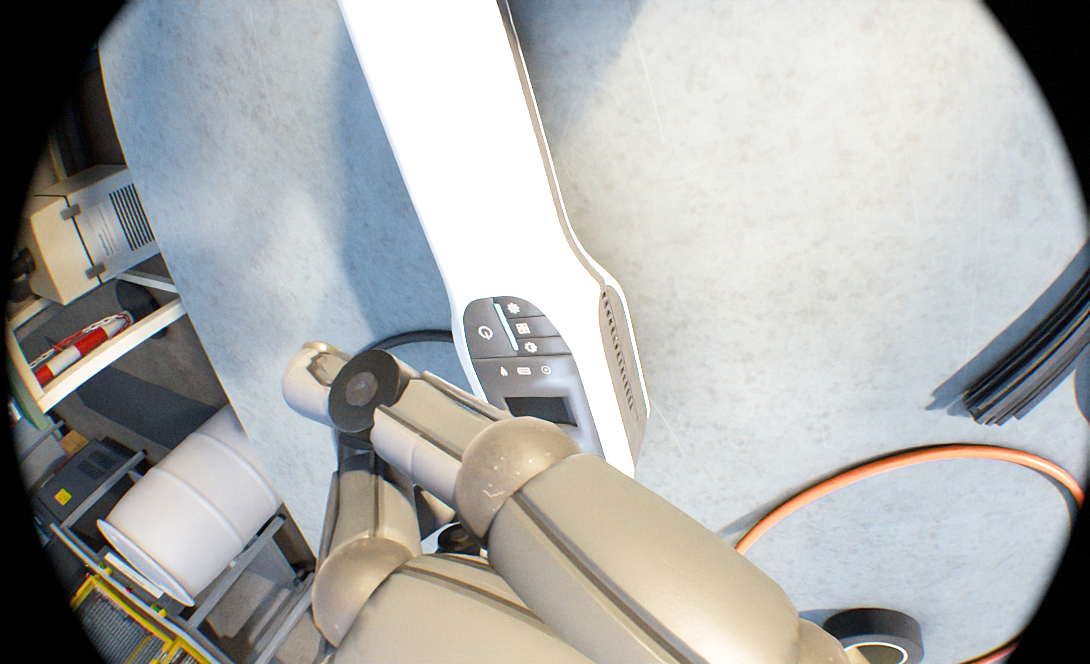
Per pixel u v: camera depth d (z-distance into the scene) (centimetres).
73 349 160.2
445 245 16.1
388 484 7.4
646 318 22.1
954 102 13.6
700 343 21.9
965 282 16.5
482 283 16.5
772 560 28.8
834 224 17.1
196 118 24.0
